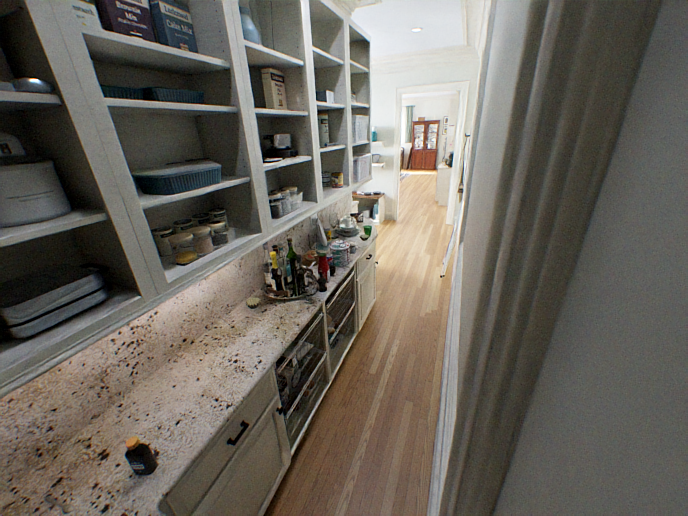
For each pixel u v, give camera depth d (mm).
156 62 997
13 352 671
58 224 694
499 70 809
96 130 724
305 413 1898
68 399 974
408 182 10182
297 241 2279
